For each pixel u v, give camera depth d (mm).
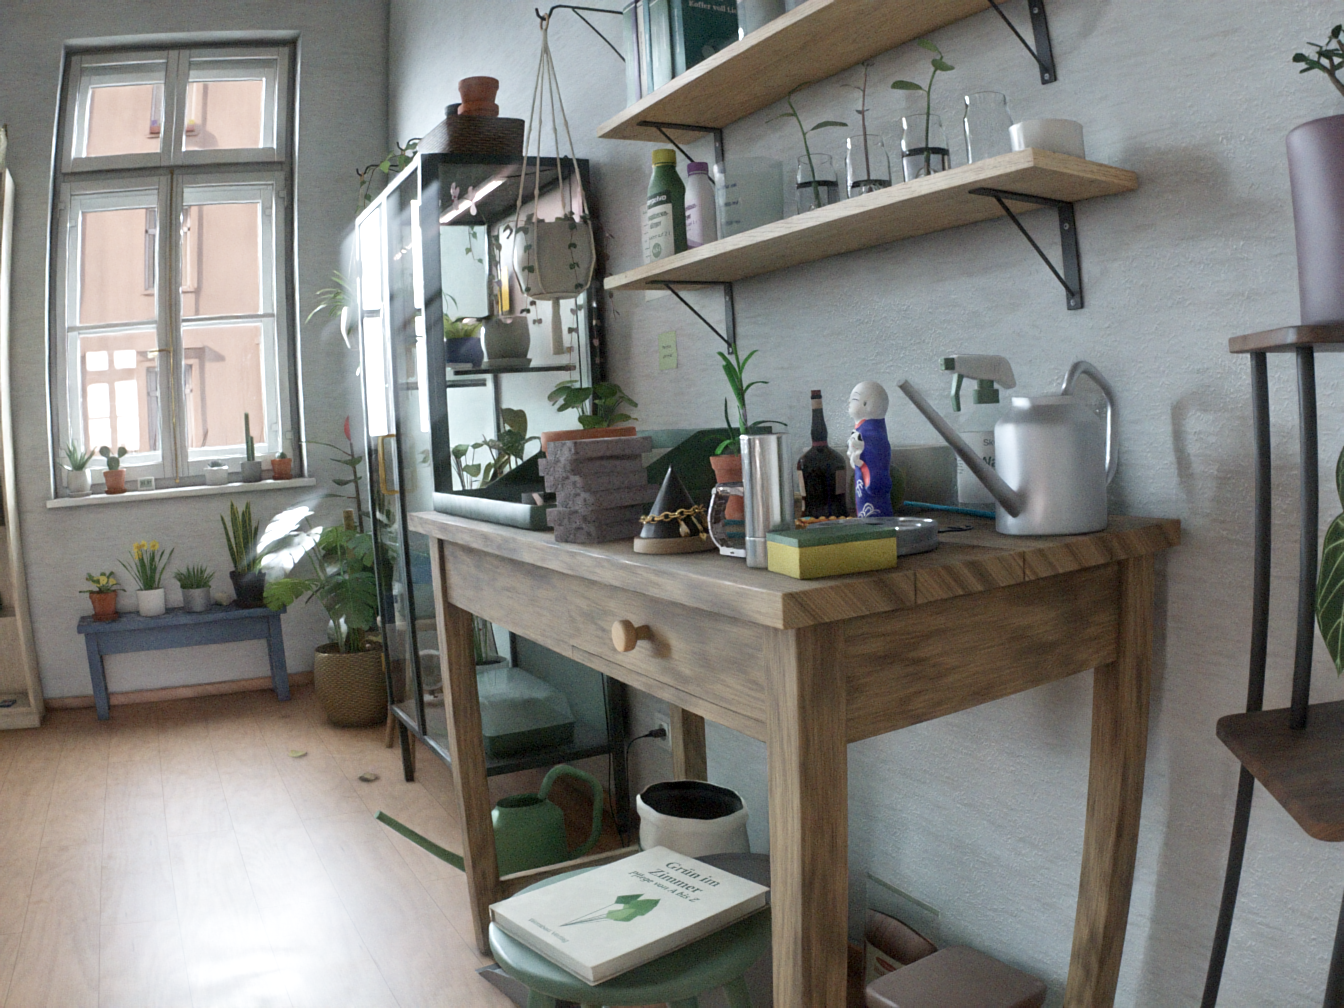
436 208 2163
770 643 869
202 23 3708
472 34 3116
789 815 861
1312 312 735
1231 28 931
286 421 4112
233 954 1744
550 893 1102
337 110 4034
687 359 2071
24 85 3344
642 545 1080
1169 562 1112
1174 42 1006
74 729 3270
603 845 2355
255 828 2445
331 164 4038
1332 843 894
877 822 1637
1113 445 1106
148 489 3741
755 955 992
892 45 1426
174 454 3874
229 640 3677
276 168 4067
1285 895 945
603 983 934
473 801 1796
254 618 3725
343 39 4021
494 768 2263
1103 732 1092
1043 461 1005
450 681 1773
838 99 1573
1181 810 1095
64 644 3555
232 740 3235
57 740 3117
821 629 847
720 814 1919
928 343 1457
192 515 3822
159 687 3755
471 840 1795
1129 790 1078
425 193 2151
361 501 4163
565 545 1196
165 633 3553
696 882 1116
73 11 3413
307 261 4014
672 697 1056
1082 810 1243
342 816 2559
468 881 1831
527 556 1281
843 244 1513
